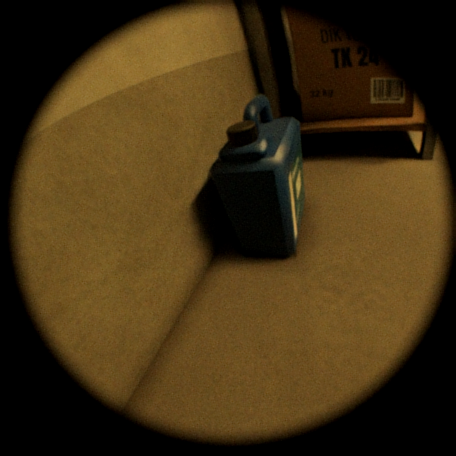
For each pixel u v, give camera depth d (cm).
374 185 46.6
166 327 34.0
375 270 31.8
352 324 27.1
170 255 33.5
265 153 26.2
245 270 39.9
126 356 26.9
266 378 25.5
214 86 38.8
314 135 76.5
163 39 26.4
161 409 25.3
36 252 16.9
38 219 17.0
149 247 29.5
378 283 30.1
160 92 27.9
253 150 26.1
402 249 32.7
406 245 32.9
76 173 19.8
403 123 45.9
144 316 29.6
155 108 27.6
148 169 28.0
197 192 37.9
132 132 25.0
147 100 26.2
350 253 35.7
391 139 59.5
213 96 38.9
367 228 38.4
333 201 46.8
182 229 35.4
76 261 20.6
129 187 25.7
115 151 23.4
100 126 21.3
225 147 28.5
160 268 31.8
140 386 28.5
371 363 22.6
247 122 27.2
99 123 21.1
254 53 52.5
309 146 70.7
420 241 32.4
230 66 42.9
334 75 49.6
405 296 27.1
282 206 30.1
